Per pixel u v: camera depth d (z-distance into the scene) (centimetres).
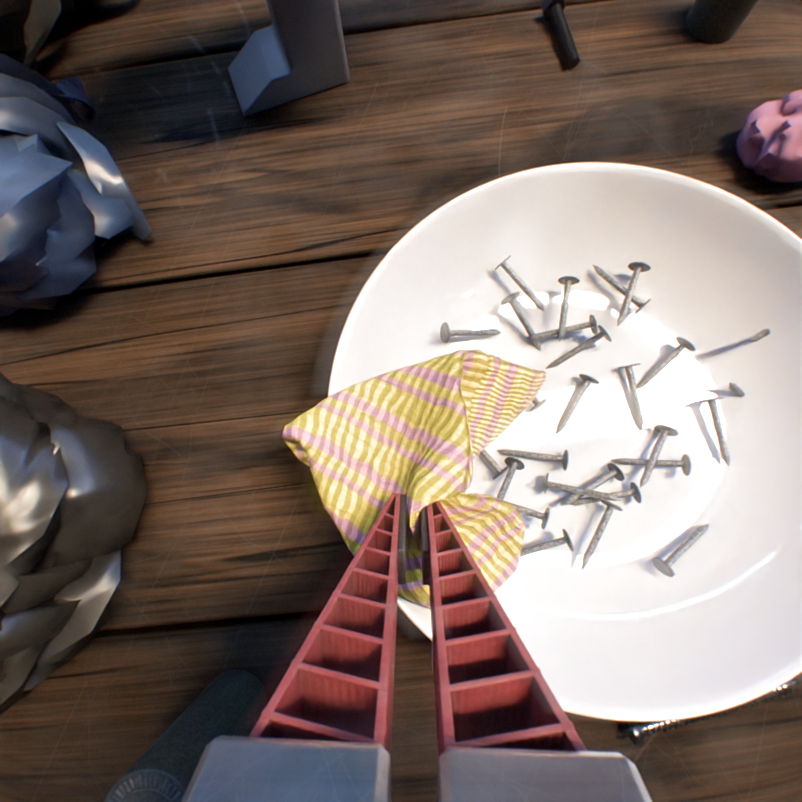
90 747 19.4
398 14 26.5
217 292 23.4
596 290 21.2
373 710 7.1
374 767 5.5
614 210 19.7
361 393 16.7
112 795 12.8
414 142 24.6
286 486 21.2
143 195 24.9
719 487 19.1
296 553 20.6
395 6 26.6
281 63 24.0
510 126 24.5
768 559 17.2
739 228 18.2
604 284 21.2
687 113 24.2
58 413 18.9
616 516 19.4
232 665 19.8
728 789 17.9
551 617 17.6
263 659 19.8
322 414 15.7
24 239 17.6
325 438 15.5
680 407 20.1
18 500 15.8
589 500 19.2
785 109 20.9
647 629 17.1
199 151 25.3
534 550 18.2
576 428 20.2
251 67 24.7
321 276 23.3
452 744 6.0
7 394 17.3
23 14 24.9
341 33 22.7
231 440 21.8
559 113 24.6
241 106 25.3
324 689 7.3
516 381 17.9
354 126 25.1
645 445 19.9
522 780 5.3
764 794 17.7
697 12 24.2
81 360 23.0
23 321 23.7
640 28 25.4
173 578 20.6
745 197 23.0
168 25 27.2
